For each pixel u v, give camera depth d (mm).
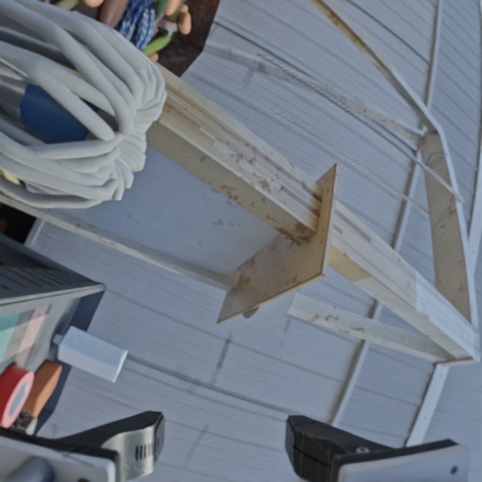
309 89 1106
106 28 139
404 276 476
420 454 67
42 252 1160
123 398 1198
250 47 1522
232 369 1346
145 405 1222
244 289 557
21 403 499
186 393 1282
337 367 1497
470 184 1934
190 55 1049
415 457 66
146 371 1229
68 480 59
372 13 1810
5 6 108
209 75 1441
